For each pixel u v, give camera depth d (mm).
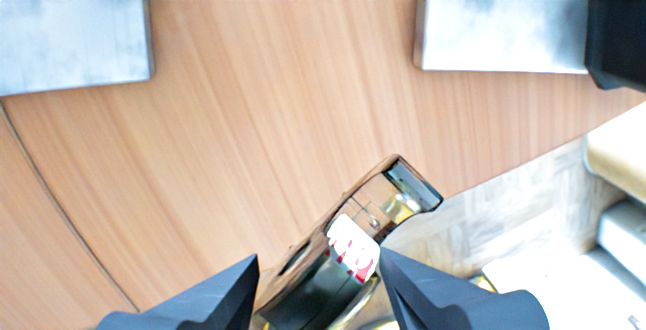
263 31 216
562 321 1504
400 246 1350
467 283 101
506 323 71
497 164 307
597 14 248
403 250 1362
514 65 253
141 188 229
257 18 212
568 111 310
